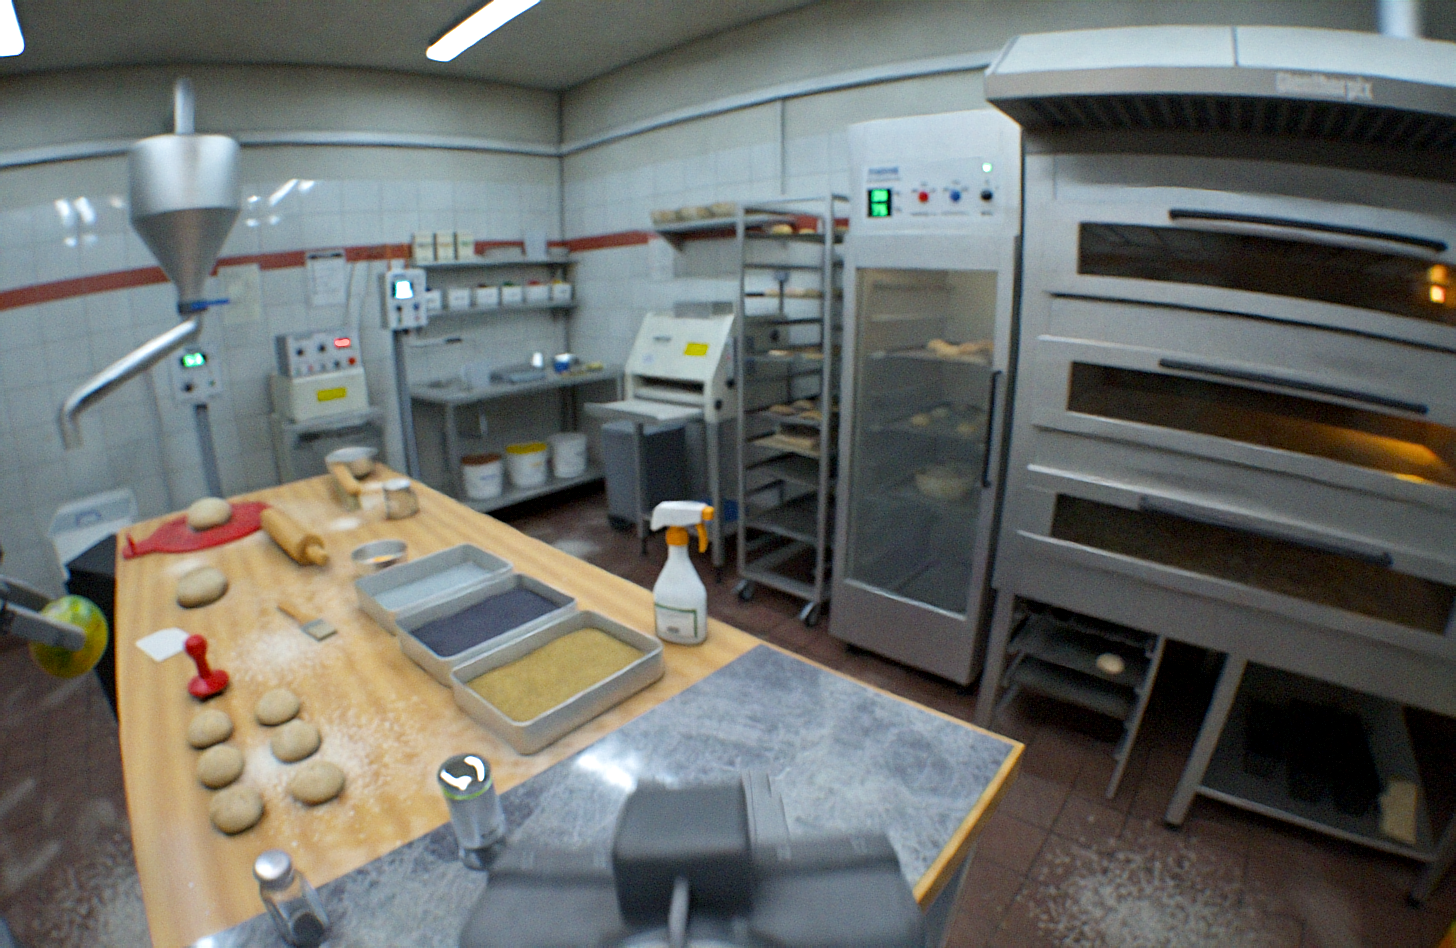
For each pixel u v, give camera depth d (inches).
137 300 100.15
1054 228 55.65
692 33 124.53
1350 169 36.42
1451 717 60.13
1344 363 41.12
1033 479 63.49
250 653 36.67
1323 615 45.14
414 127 136.28
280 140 112.72
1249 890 49.70
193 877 19.61
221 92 101.08
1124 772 71.19
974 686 92.77
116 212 92.22
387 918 19.81
